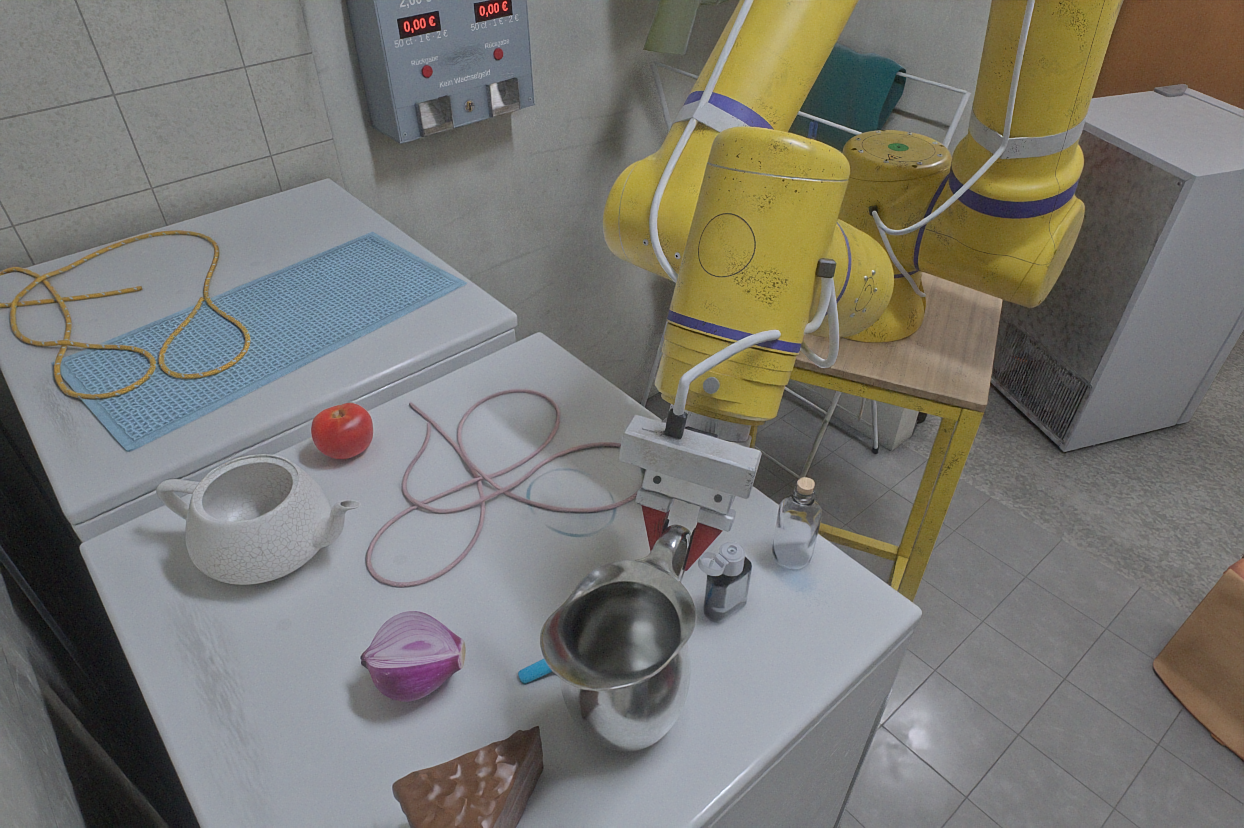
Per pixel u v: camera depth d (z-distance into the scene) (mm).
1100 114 2074
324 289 1160
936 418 2466
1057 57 879
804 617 730
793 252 537
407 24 1351
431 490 855
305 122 1423
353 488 858
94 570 776
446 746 639
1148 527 2125
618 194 732
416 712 661
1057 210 1036
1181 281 1998
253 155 1393
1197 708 1722
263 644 711
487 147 1703
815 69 733
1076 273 2158
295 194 1407
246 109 1349
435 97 1450
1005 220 1043
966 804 1579
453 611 737
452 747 638
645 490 614
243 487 814
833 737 744
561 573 770
